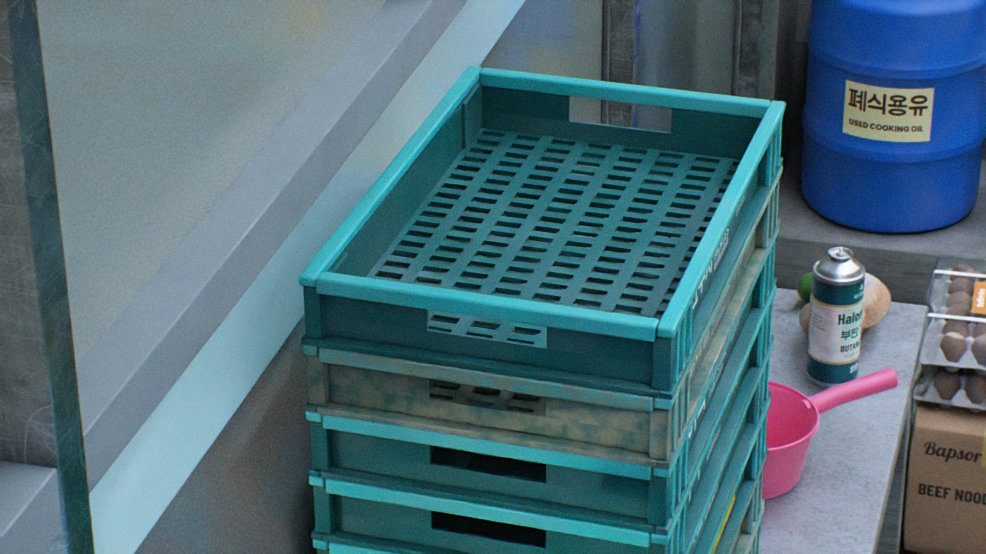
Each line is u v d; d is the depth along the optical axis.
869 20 5.155
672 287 2.428
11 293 1.790
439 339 2.306
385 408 2.363
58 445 1.850
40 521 1.838
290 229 2.332
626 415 2.280
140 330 2.048
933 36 5.145
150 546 2.707
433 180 2.635
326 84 2.519
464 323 2.363
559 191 2.637
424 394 2.341
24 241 1.765
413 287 2.282
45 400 1.829
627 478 2.314
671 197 2.612
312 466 2.412
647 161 2.695
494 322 2.365
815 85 5.350
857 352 3.326
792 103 5.806
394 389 2.349
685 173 2.667
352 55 2.589
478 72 2.752
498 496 2.365
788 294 3.579
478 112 2.757
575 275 2.452
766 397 2.821
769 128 2.603
